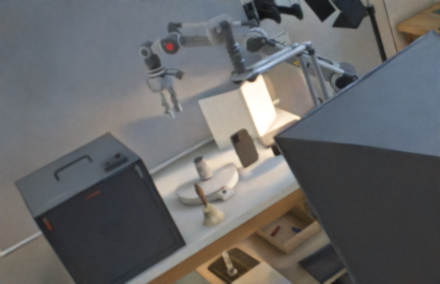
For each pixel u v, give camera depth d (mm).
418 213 1213
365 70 3280
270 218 2356
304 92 3111
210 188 2363
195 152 2770
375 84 1348
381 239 1267
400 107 1260
